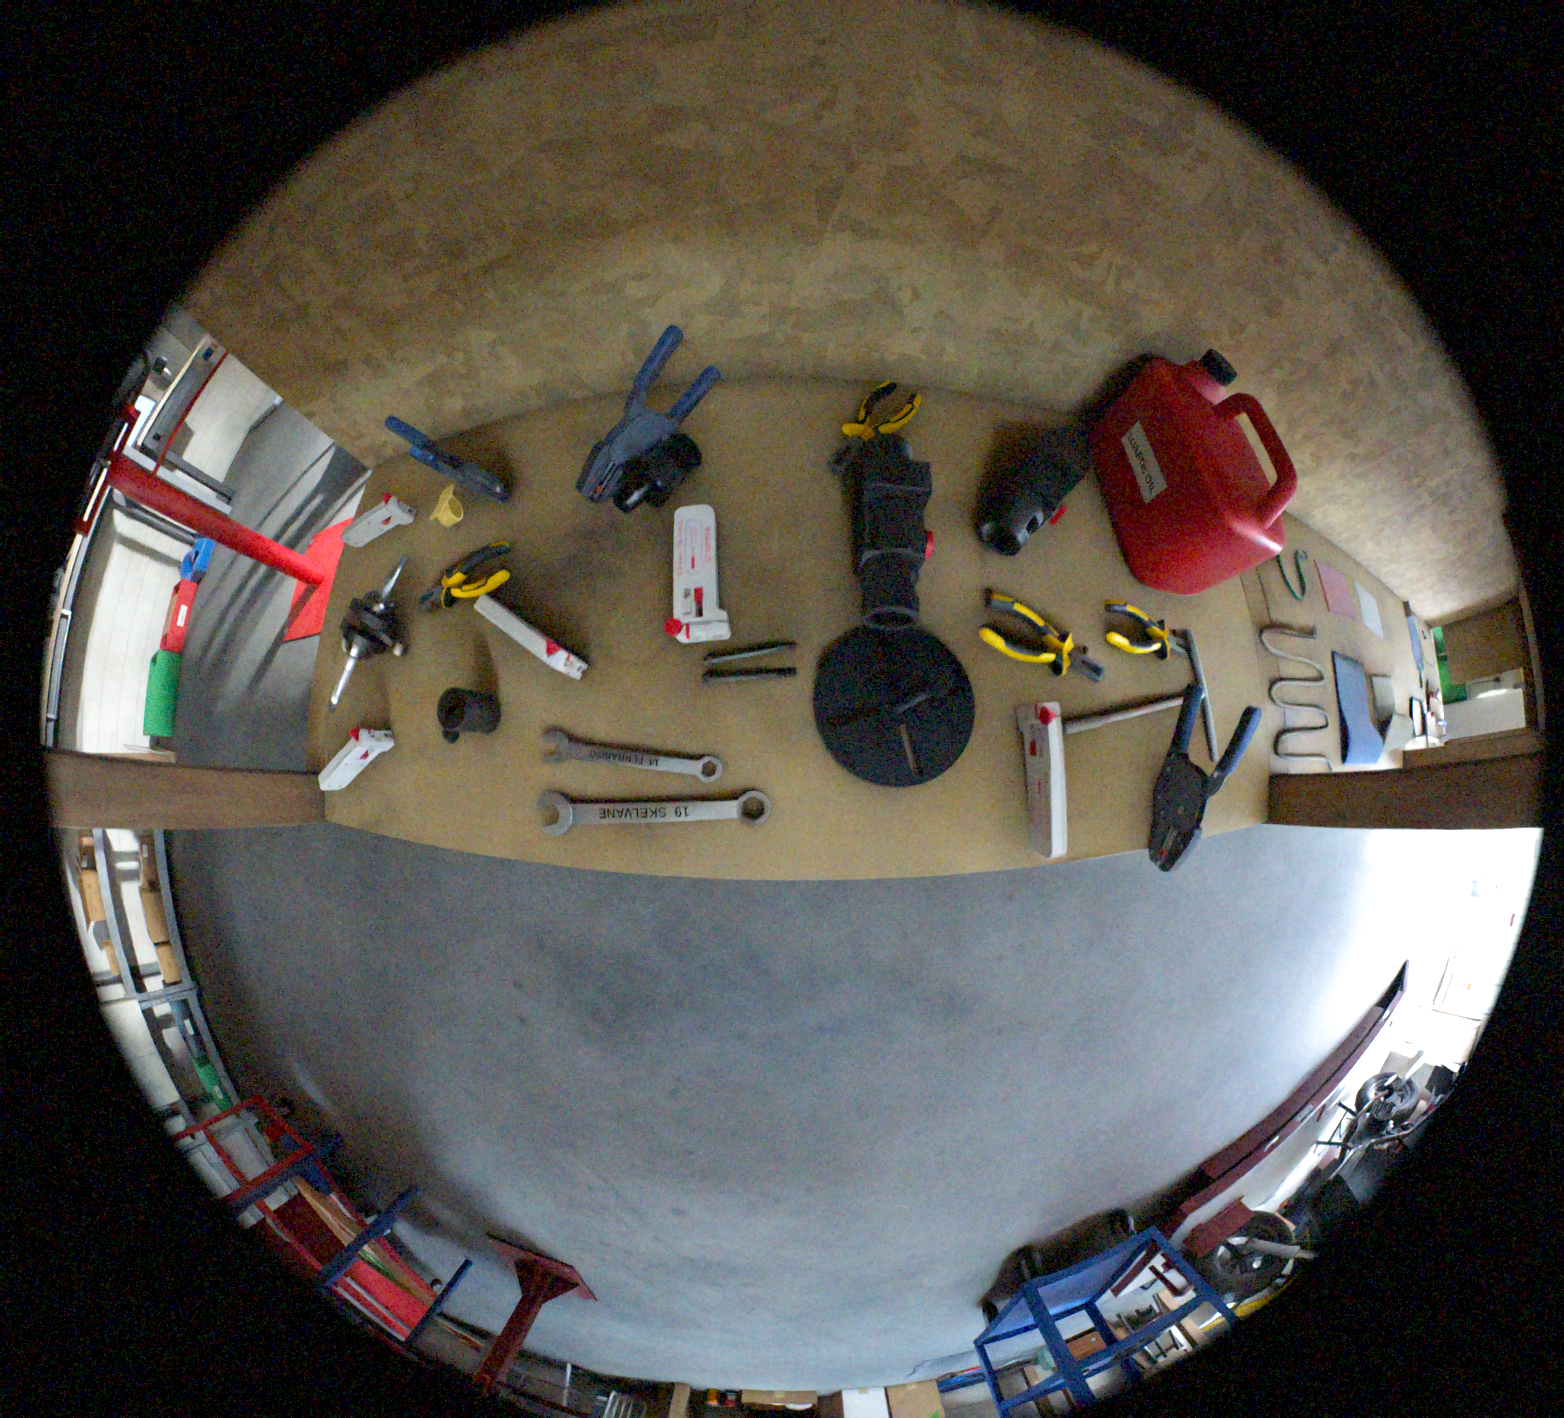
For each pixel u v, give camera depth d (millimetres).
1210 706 393
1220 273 132
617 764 376
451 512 411
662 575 404
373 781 375
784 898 579
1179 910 571
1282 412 256
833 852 374
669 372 420
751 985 562
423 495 423
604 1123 519
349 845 572
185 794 142
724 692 391
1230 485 242
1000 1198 487
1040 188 141
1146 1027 540
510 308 269
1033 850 367
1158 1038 535
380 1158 436
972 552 410
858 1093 537
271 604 640
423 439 318
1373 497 255
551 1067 533
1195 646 391
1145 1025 541
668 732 386
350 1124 448
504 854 369
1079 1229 446
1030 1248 426
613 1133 516
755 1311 412
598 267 251
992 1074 538
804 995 561
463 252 173
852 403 434
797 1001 559
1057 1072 535
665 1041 547
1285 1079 472
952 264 257
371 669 392
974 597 404
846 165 159
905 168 156
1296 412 238
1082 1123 513
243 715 600
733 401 434
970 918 575
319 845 568
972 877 583
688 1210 488
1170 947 562
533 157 100
